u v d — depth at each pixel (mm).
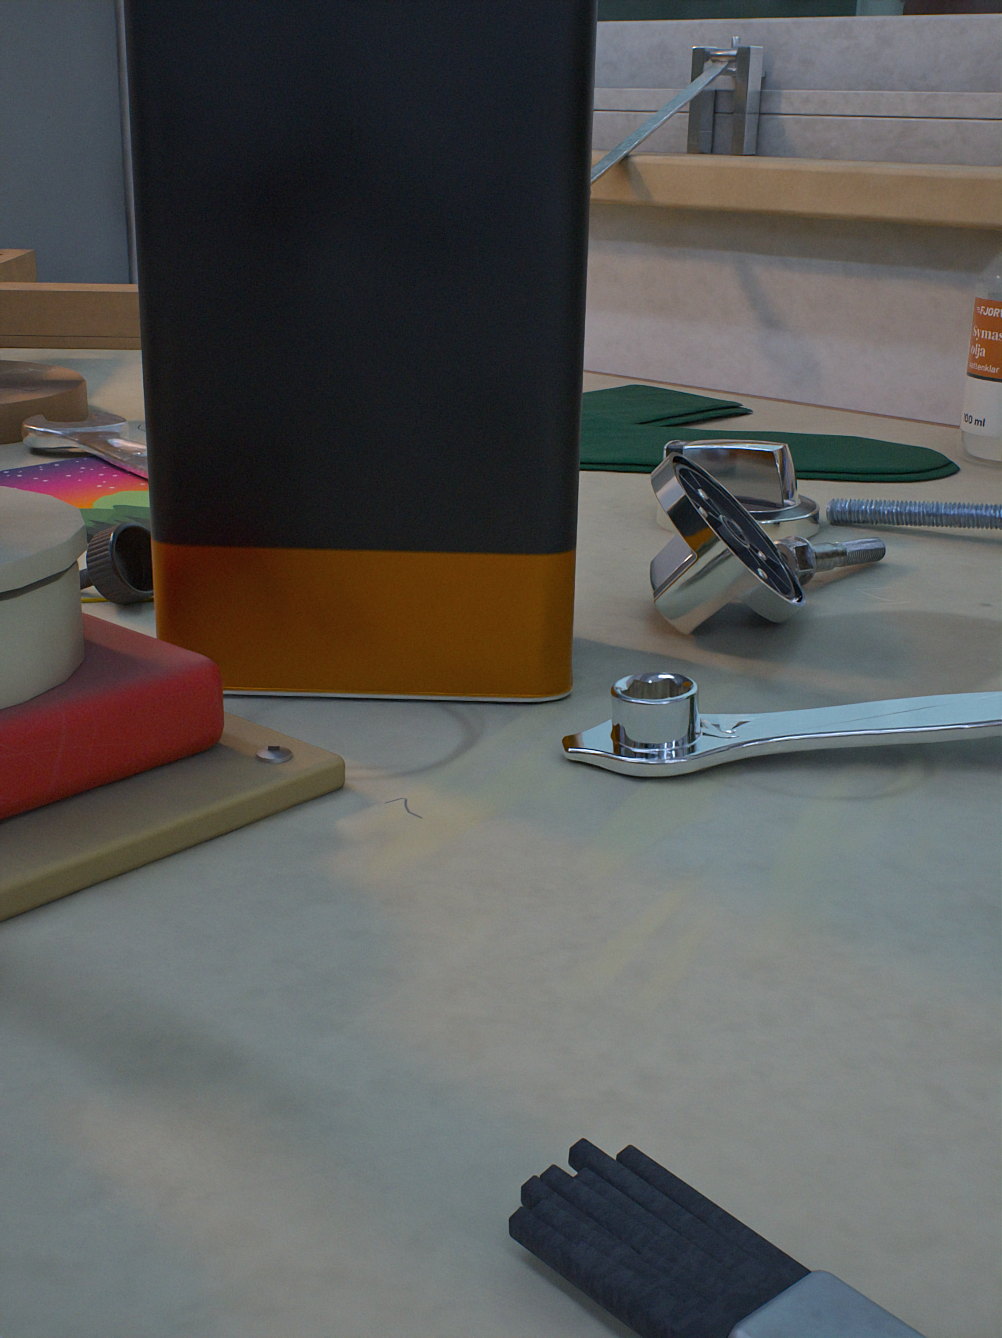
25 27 1104
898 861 326
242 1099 242
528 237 368
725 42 971
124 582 466
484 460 385
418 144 361
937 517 578
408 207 366
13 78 1106
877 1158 232
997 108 830
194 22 353
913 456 700
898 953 290
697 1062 255
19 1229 213
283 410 382
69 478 623
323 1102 242
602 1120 240
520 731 389
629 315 928
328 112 359
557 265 371
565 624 403
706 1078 251
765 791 358
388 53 355
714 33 974
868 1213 221
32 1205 218
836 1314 185
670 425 780
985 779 368
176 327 376
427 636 400
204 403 381
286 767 344
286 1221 216
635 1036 262
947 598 507
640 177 860
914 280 808
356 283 372
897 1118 242
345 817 340
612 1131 237
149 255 372
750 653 450
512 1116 240
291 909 300
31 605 312
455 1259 210
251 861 319
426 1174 226
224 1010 266
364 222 367
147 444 391
